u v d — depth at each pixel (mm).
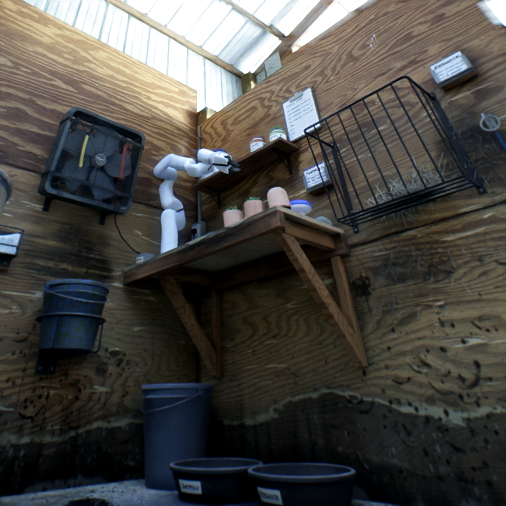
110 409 1768
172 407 1618
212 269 2128
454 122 1547
